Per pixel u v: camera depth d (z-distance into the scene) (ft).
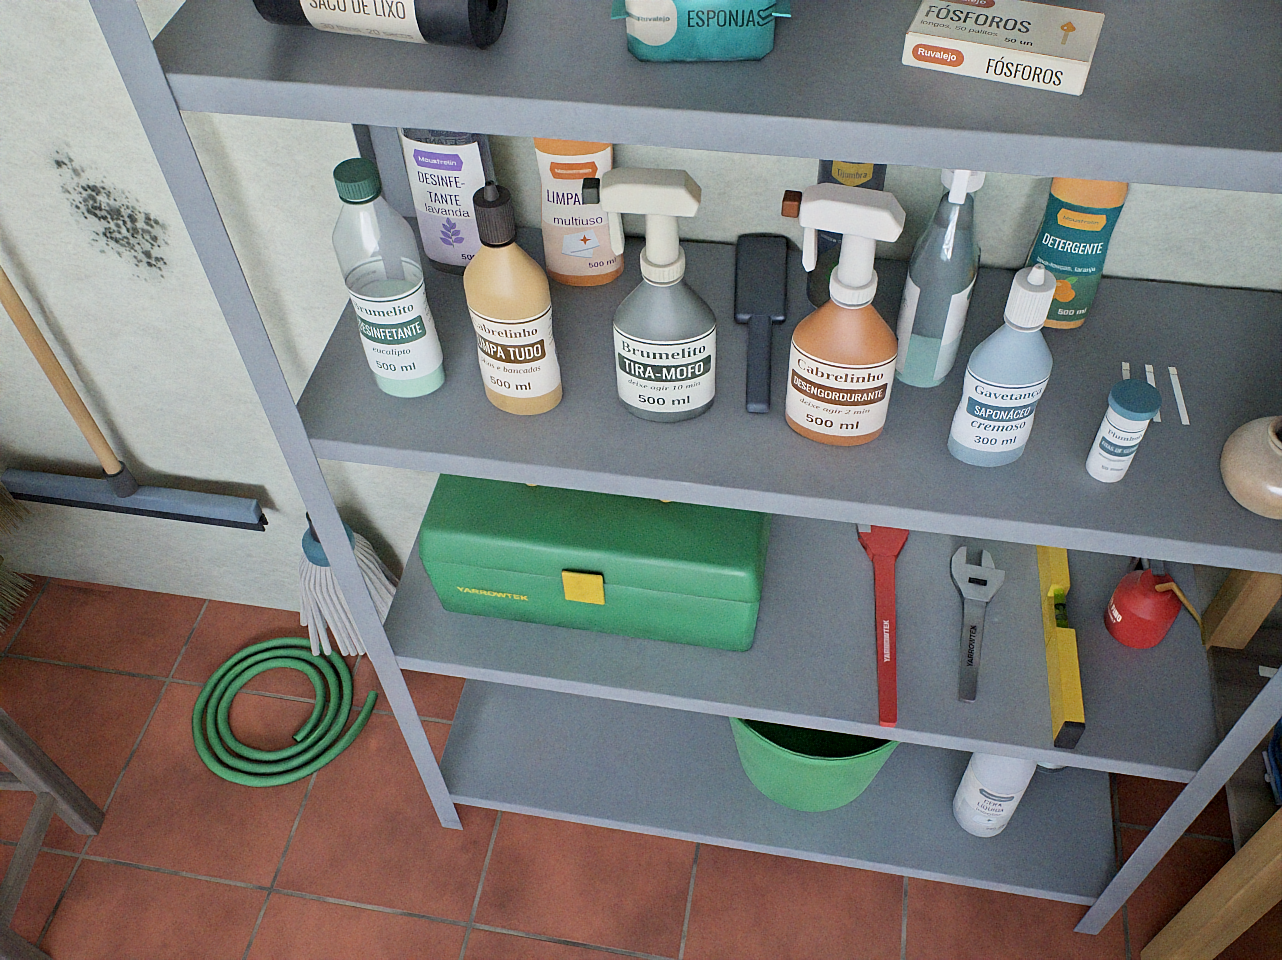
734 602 3.984
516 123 2.381
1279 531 3.026
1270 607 4.489
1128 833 5.465
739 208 3.755
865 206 2.679
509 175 3.820
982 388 2.975
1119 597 4.144
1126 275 3.684
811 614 4.379
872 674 4.207
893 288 3.678
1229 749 3.752
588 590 4.051
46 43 3.745
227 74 2.434
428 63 2.432
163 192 4.160
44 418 5.413
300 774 5.765
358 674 6.168
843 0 2.531
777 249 3.739
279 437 3.366
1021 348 2.873
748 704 4.149
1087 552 4.512
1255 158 2.145
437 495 4.137
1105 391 3.363
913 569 4.492
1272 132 2.170
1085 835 5.067
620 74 2.378
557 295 3.717
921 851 5.049
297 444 3.377
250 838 5.611
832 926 5.244
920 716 4.093
